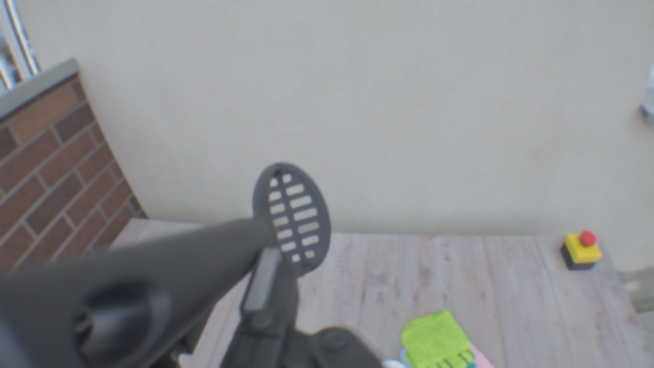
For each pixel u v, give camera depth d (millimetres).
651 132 552
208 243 69
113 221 877
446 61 575
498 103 610
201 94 700
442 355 454
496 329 502
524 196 752
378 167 767
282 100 687
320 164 787
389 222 880
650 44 430
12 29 1252
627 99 523
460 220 838
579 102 562
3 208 486
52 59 660
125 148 849
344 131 717
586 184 691
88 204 772
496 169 715
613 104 541
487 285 582
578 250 544
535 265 598
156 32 602
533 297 538
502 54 541
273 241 145
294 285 94
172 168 872
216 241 74
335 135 727
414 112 660
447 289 590
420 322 532
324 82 646
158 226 830
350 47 589
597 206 727
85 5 555
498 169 714
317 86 654
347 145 740
